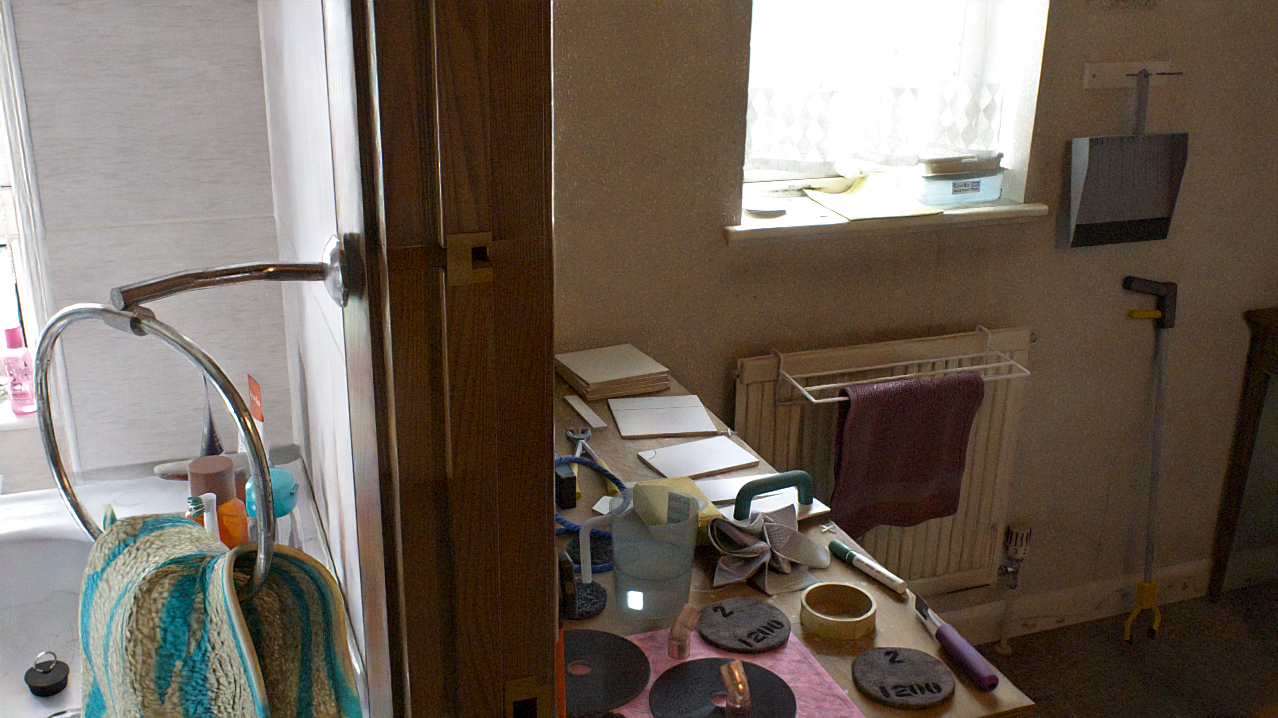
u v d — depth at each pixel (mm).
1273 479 3015
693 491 1627
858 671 1314
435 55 716
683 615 1327
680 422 1942
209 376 670
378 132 735
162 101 1408
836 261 2363
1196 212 2643
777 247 2307
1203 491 2941
